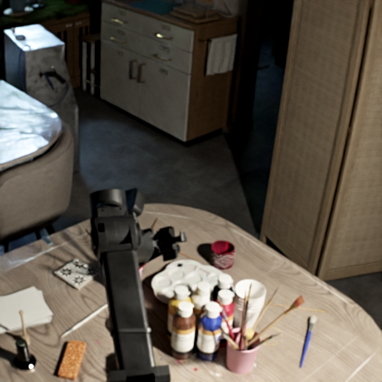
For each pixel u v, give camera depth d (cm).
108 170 360.9
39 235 293.2
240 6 367.0
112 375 77.1
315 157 253.6
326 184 249.6
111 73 417.0
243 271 170.0
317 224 260.9
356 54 215.3
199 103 379.0
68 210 321.0
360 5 206.5
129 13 380.6
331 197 249.2
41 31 328.7
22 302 148.7
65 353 135.3
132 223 90.0
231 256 168.7
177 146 394.1
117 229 89.0
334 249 264.6
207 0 344.2
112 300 83.5
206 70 363.5
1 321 141.7
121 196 98.6
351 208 253.9
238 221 324.4
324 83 237.6
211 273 165.5
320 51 235.2
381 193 254.3
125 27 388.5
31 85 311.6
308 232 269.0
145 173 361.0
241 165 378.4
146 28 373.5
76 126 341.0
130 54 394.3
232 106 403.4
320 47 234.6
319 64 237.7
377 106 228.3
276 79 518.2
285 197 280.4
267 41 617.1
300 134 259.9
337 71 228.7
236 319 147.3
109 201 96.2
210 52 355.1
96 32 453.0
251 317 144.9
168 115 387.2
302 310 157.1
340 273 273.7
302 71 249.0
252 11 368.6
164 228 106.7
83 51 447.9
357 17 210.2
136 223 91.9
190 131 384.7
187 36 349.4
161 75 378.7
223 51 362.6
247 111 412.0
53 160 223.9
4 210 216.4
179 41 355.9
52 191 230.3
